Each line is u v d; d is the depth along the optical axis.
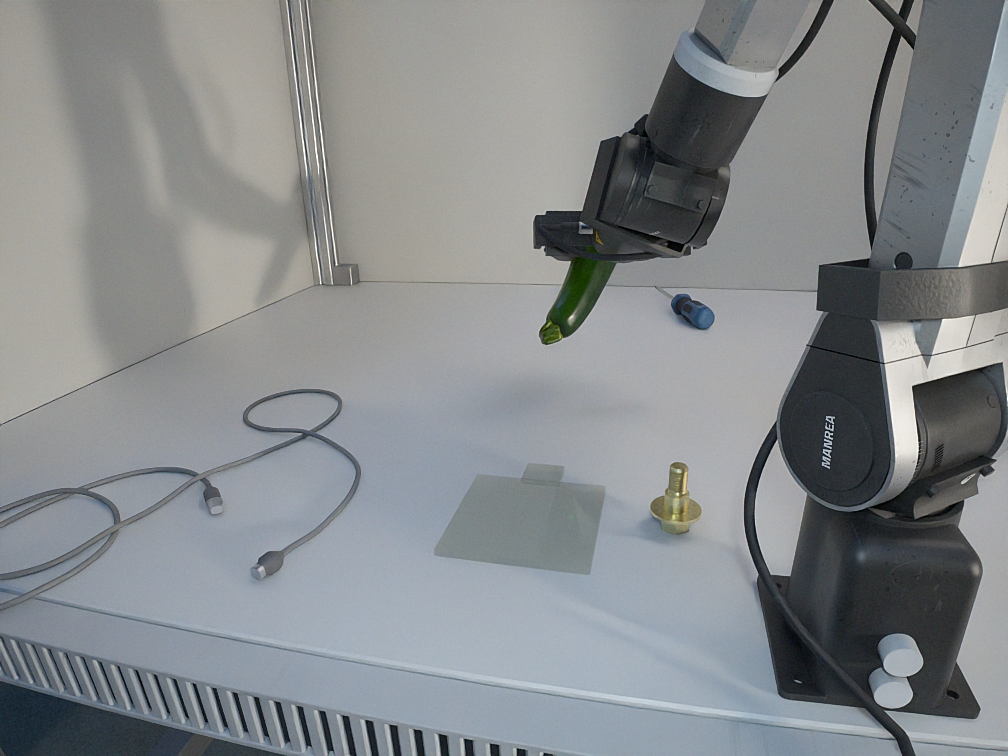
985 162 0.208
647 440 0.545
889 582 0.254
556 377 0.697
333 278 1.200
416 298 1.077
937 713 0.270
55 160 0.658
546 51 1.009
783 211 1.016
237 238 0.977
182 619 0.348
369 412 0.620
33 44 0.618
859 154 0.960
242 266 0.993
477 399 0.644
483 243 1.149
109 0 0.705
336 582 0.377
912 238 0.234
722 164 0.364
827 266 0.248
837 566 0.266
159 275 0.821
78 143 0.684
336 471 0.509
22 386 0.638
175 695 0.324
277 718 0.310
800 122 0.964
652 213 0.391
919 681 0.267
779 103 0.961
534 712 0.289
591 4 0.970
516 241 1.134
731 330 0.847
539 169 1.080
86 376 0.717
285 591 0.370
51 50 0.639
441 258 1.177
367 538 0.420
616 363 0.735
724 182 0.383
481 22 1.015
